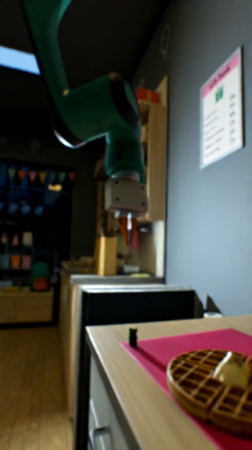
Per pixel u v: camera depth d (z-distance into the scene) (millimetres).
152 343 464
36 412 1689
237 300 1082
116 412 289
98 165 3505
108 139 549
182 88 1664
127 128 502
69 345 1712
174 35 1819
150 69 2280
